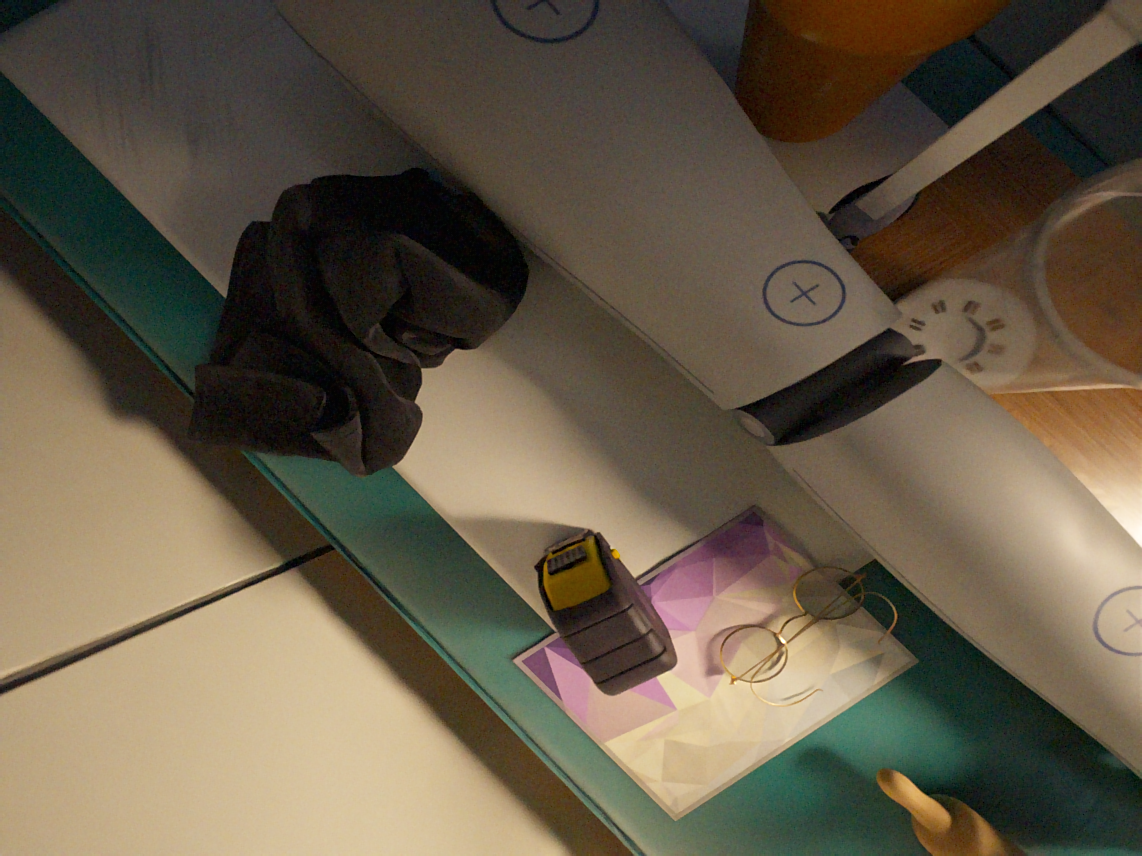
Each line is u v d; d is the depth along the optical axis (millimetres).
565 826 376
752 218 202
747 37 262
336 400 293
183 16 321
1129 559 206
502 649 301
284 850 214
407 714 338
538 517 305
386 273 230
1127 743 234
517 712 300
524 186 213
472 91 197
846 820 296
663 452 307
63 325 380
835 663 299
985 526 204
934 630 302
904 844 296
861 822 296
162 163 317
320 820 236
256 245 296
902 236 311
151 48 320
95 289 316
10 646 195
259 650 285
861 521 236
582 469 307
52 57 320
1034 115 318
